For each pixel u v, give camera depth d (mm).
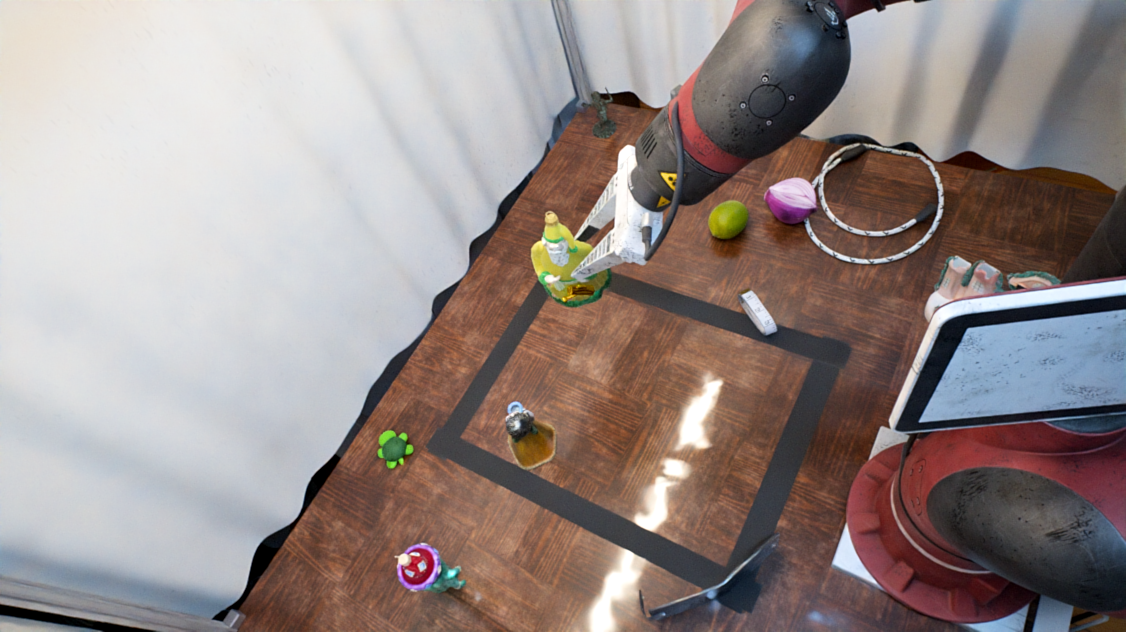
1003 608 715
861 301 971
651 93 1265
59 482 720
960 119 990
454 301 1166
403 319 1101
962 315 333
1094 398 416
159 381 777
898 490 658
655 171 557
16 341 636
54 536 713
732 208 1048
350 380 1064
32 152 598
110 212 670
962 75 929
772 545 795
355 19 852
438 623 885
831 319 968
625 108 1311
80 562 750
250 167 788
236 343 844
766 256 1052
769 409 922
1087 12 799
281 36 769
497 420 1021
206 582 913
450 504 969
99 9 612
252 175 795
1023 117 949
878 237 1019
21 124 587
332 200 899
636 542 874
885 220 1031
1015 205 989
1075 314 332
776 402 925
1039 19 844
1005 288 927
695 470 904
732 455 902
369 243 981
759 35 453
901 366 907
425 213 1055
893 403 884
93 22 614
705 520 867
